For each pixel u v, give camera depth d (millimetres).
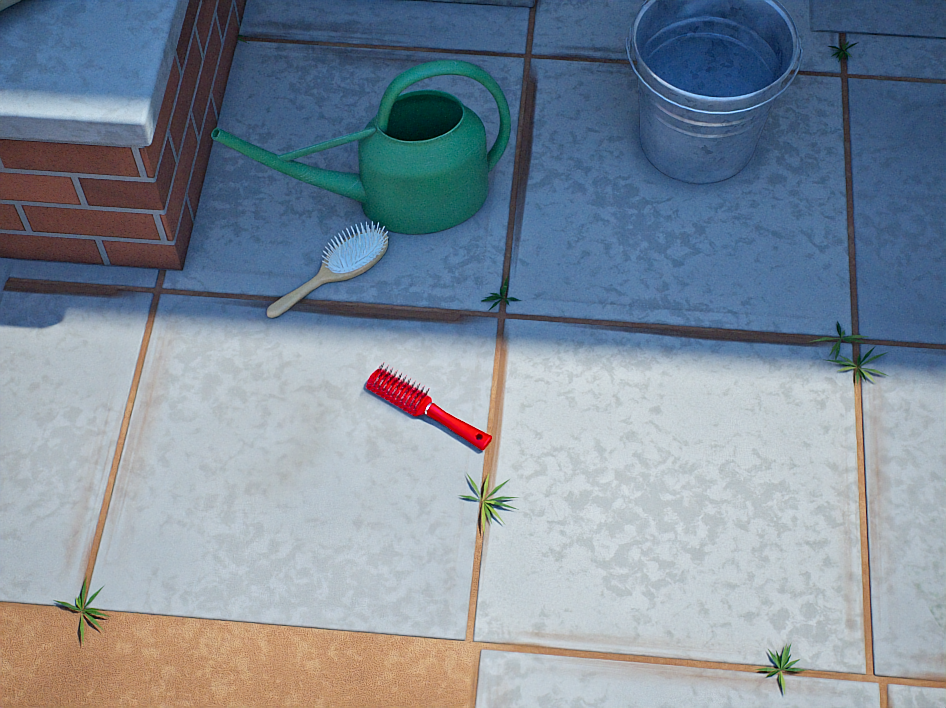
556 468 2420
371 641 2276
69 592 2319
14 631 2291
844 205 2684
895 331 2546
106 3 2386
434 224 2642
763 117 2597
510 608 2297
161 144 2433
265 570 2334
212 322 2573
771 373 2507
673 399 2484
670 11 2641
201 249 2653
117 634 2287
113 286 2618
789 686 2228
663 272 2614
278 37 2913
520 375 2511
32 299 2602
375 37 2908
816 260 2623
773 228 2660
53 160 2390
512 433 2454
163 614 2300
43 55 2330
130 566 2341
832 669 2241
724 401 2480
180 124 2539
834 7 2925
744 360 2521
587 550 2345
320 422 2469
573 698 2222
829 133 2770
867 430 2448
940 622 2276
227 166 2749
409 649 2268
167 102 2450
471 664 2255
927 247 2635
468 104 2818
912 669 2238
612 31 2909
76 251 2604
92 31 2355
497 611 2295
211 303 2593
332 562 2340
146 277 2624
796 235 2652
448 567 2333
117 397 2498
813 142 2760
